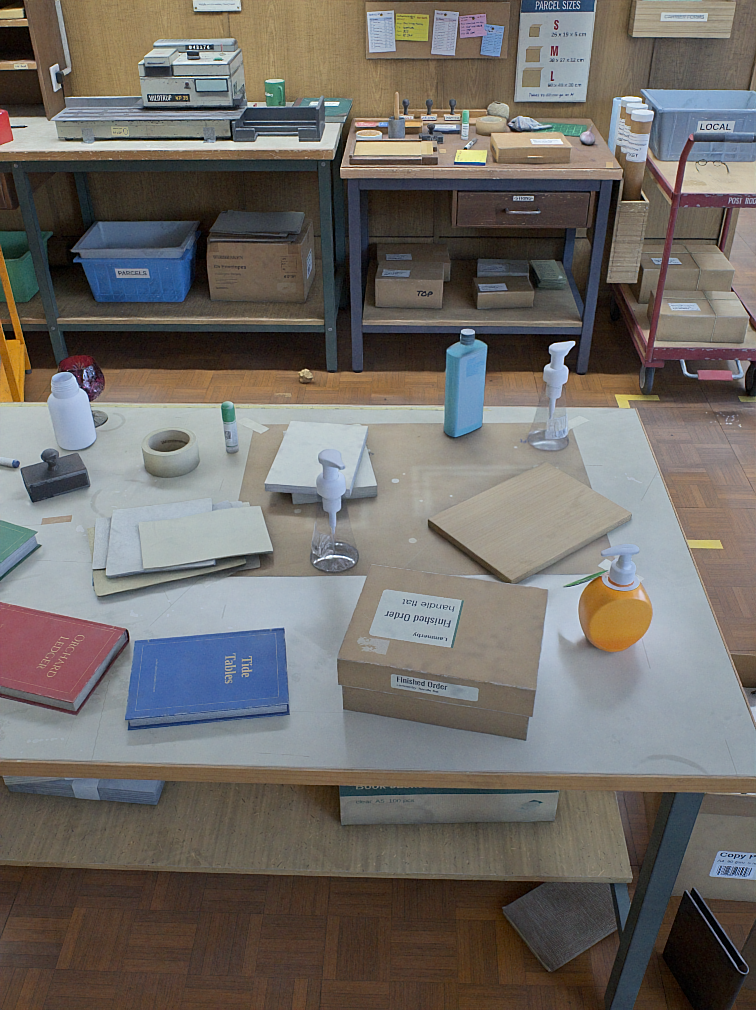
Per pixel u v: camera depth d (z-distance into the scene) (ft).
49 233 12.241
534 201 10.437
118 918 5.831
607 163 10.191
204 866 5.340
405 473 5.455
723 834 5.502
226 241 11.484
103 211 12.852
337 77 11.720
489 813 5.504
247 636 4.251
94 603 4.549
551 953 5.561
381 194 12.587
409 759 3.764
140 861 5.367
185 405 6.135
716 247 12.271
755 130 10.656
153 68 10.216
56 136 10.621
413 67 11.619
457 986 5.467
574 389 11.402
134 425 5.934
